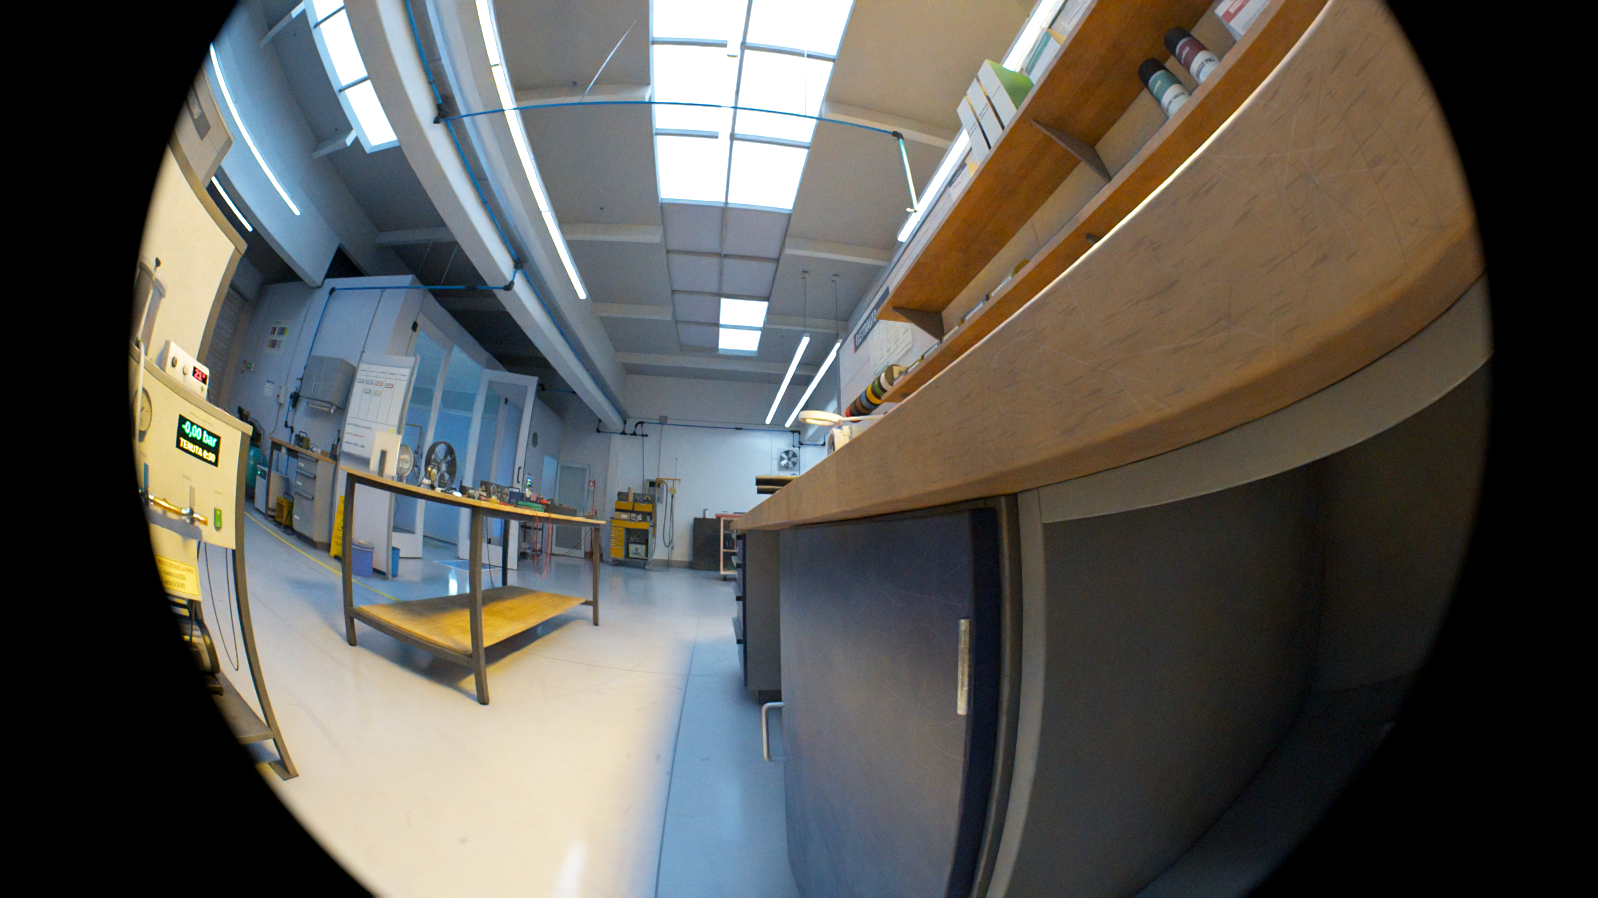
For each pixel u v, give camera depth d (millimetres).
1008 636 161
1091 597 148
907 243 1857
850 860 214
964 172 1025
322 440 2396
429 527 5531
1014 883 80
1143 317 62
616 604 3620
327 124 1988
